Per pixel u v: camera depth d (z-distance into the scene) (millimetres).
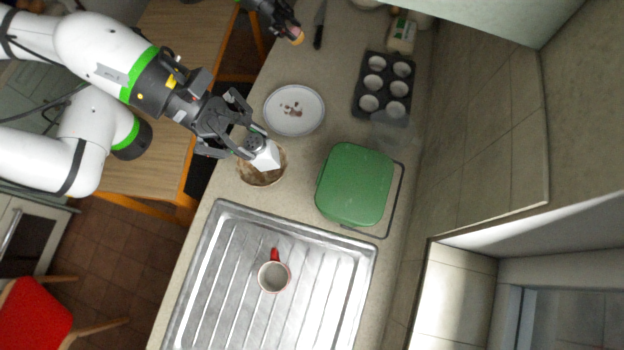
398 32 934
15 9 361
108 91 363
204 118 439
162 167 799
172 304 696
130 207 1086
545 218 283
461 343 493
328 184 625
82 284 1522
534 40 329
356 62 969
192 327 681
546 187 272
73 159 546
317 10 1063
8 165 440
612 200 200
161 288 1534
